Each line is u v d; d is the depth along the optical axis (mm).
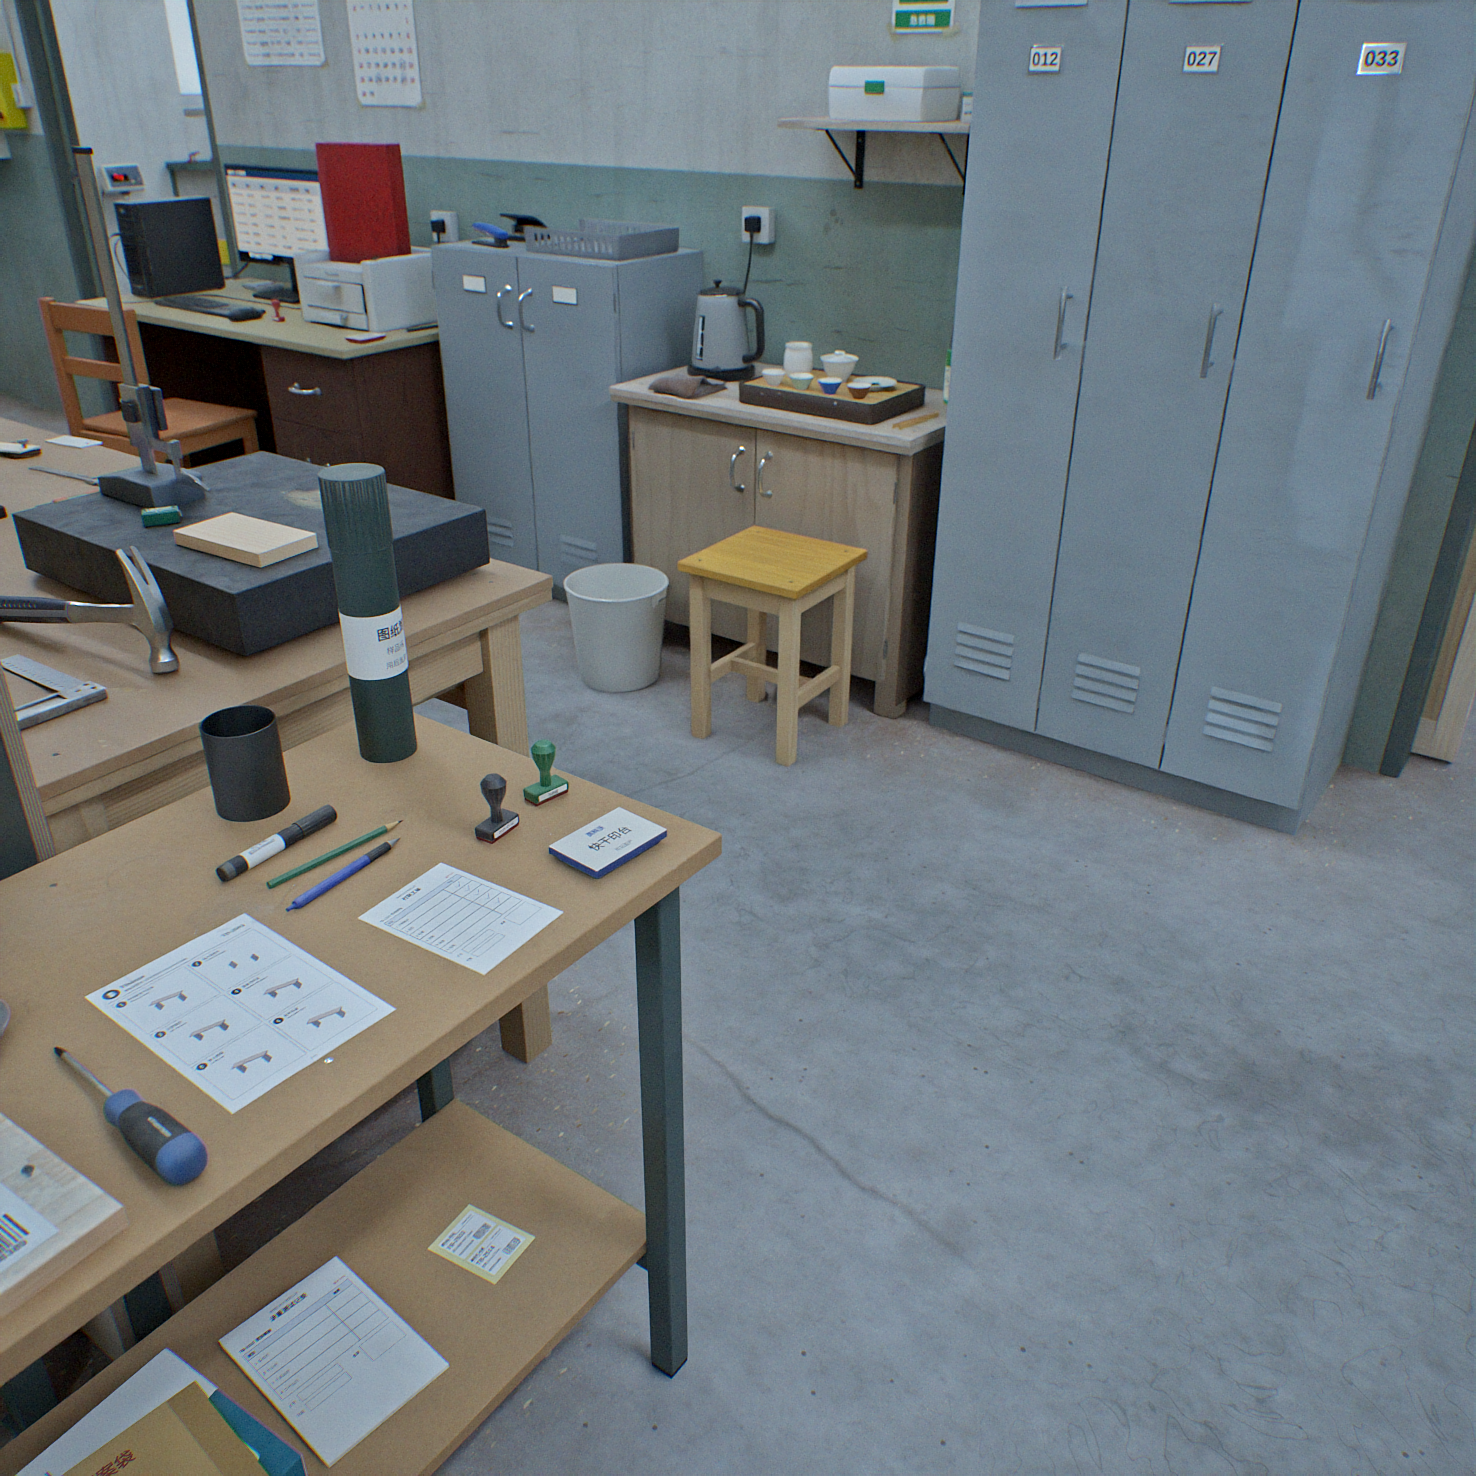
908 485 2929
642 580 3420
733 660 3128
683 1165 1456
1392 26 2066
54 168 5250
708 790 2890
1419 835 2725
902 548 3001
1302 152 2206
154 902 1156
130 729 1370
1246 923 2444
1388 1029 2175
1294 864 2625
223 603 1492
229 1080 953
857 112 2910
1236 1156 1921
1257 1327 1661
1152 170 2360
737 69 3265
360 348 3594
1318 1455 1508
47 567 1729
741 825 2757
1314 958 2348
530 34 3604
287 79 4251
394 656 1341
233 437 4174
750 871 2600
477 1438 1525
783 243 3374
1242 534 2510
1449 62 2039
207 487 1716
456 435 3845
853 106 2909
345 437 3726
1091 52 2347
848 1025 2183
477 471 3849
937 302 3178
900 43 2993
